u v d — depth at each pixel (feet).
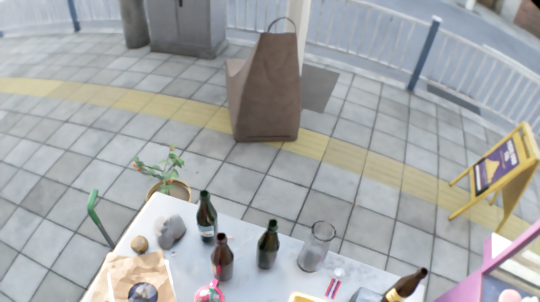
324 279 3.402
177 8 8.387
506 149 5.263
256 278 3.399
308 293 3.323
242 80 6.297
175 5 8.278
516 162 4.829
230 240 3.615
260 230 3.684
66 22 11.677
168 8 8.443
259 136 7.572
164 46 9.899
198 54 9.817
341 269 3.450
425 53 8.033
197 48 9.601
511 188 5.656
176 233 3.531
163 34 9.477
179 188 6.265
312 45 9.698
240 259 3.504
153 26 9.258
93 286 3.309
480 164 6.126
